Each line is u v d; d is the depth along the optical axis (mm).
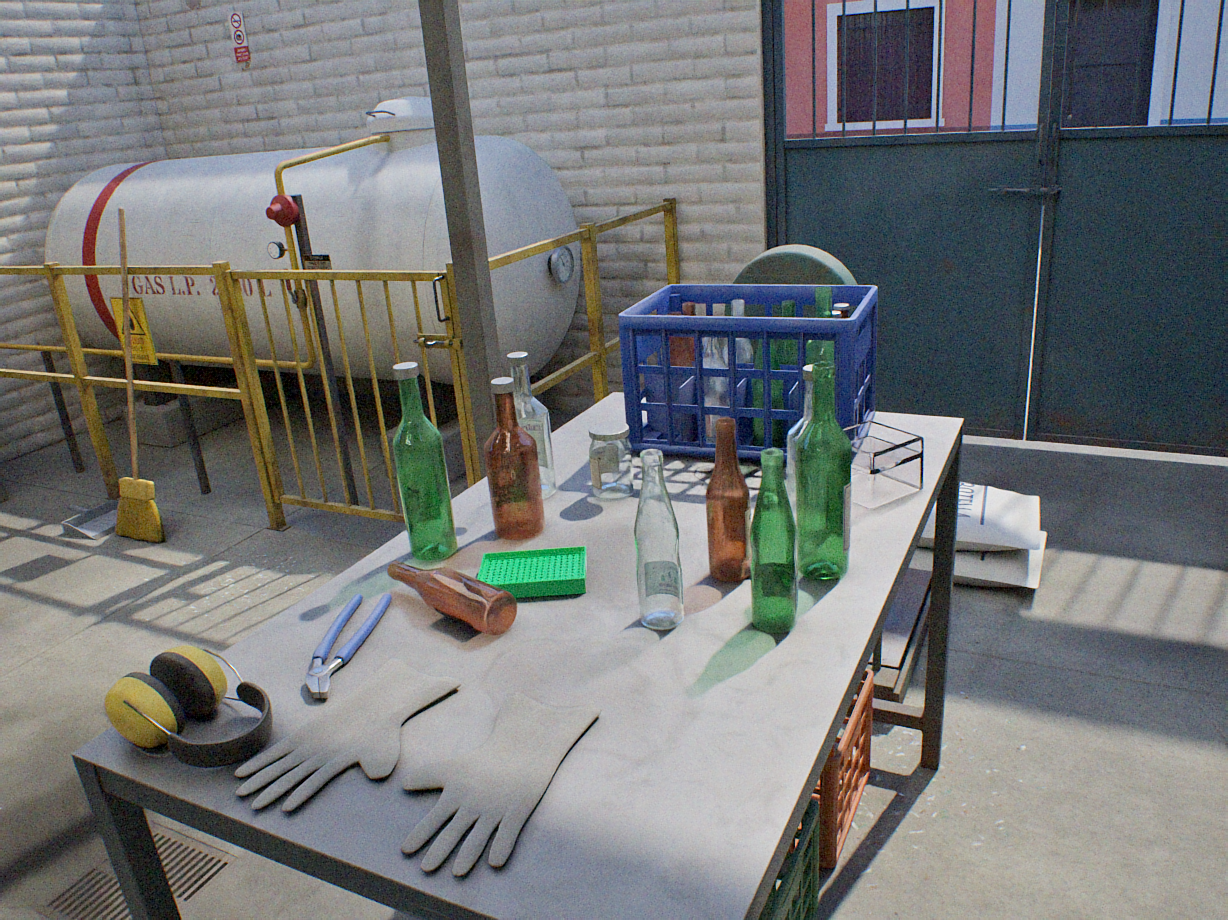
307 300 3469
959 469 1881
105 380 3860
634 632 1216
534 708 1069
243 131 5122
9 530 3900
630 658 1161
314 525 3714
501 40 4249
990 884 1822
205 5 4928
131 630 3029
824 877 1876
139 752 1051
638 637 1204
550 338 3999
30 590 3354
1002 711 2318
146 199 4262
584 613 1271
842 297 1830
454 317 2930
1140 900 1751
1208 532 3092
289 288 3404
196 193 4127
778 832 870
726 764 964
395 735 1040
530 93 4288
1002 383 3860
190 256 4073
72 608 3201
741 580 1322
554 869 848
